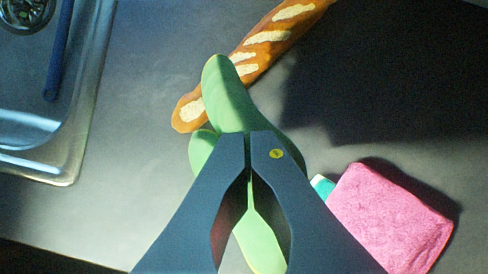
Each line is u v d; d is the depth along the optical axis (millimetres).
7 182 492
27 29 658
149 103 465
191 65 457
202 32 455
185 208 140
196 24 455
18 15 668
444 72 422
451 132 423
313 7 415
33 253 1468
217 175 149
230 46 451
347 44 434
